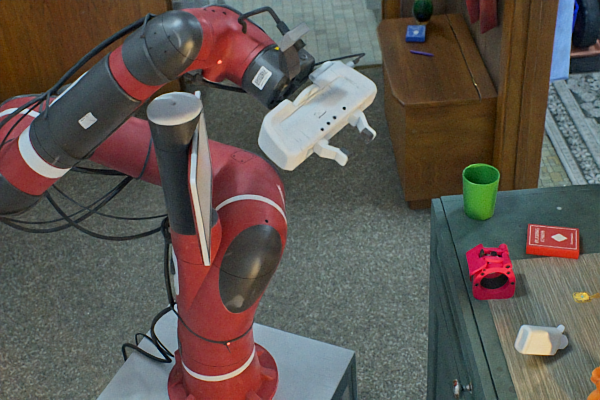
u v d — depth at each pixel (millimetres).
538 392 1343
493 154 2901
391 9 3635
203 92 3831
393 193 3160
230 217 1439
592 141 3331
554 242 1588
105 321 2733
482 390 1366
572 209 1691
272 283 2821
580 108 3521
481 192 1636
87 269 2937
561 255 1579
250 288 1414
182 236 1388
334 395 1612
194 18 1180
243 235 1415
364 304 2717
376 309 2696
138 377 1669
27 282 2905
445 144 2906
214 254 1420
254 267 1405
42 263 2977
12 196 1332
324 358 1676
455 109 2827
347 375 1674
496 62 2807
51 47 3562
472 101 2803
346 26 4254
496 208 1709
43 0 3443
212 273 1423
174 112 1267
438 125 2860
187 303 1467
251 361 1577
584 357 1392
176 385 1631
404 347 2564
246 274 1404
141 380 1663
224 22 1241
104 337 2678
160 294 2815
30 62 3586
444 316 1710
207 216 1349
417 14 3190
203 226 1273
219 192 1508
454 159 2944
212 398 1567
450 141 2900
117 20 3539
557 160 3255
